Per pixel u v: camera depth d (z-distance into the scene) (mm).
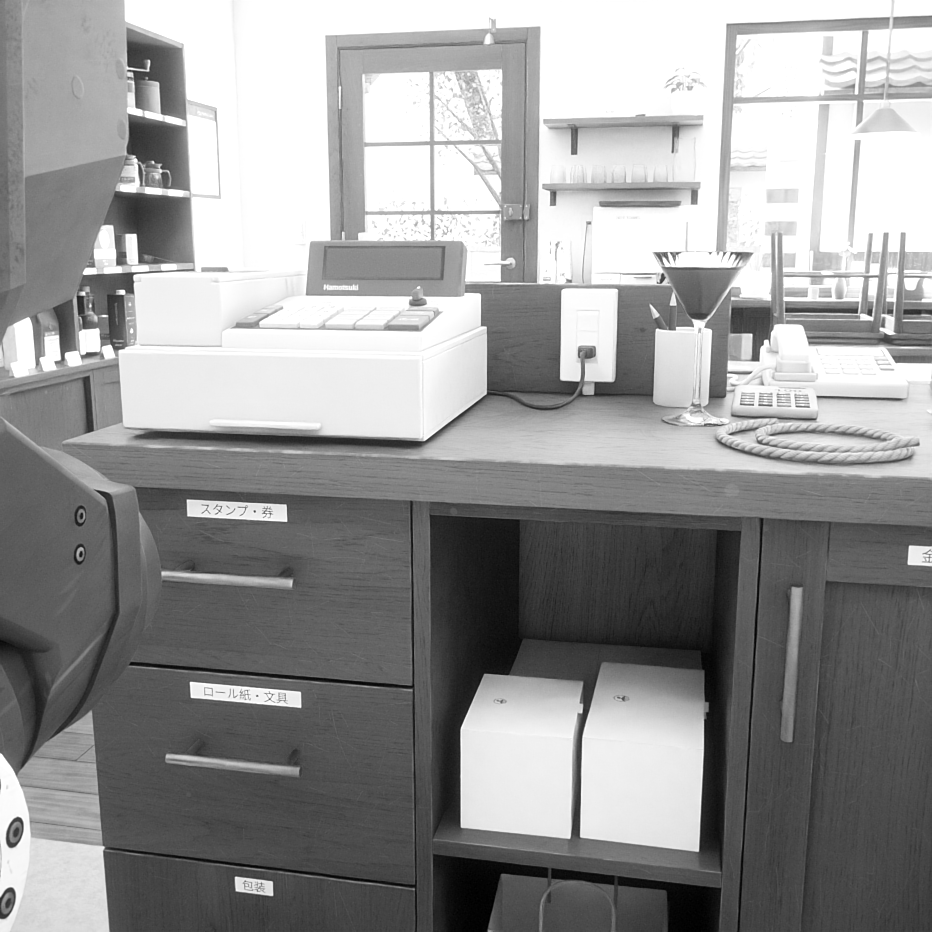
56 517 395
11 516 368
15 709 384
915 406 1344
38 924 1746
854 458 995
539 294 1441
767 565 1002
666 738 1111
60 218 345
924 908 1047
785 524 991
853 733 1026
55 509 394
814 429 1159
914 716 1010
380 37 4960
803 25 4621
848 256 4783
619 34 4754
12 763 388
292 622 1118
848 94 4648
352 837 1156
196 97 4752
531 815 1139
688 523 1010
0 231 294
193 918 1221
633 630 1666
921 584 977
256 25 5081
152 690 1170
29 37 312
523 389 1472
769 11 4610
